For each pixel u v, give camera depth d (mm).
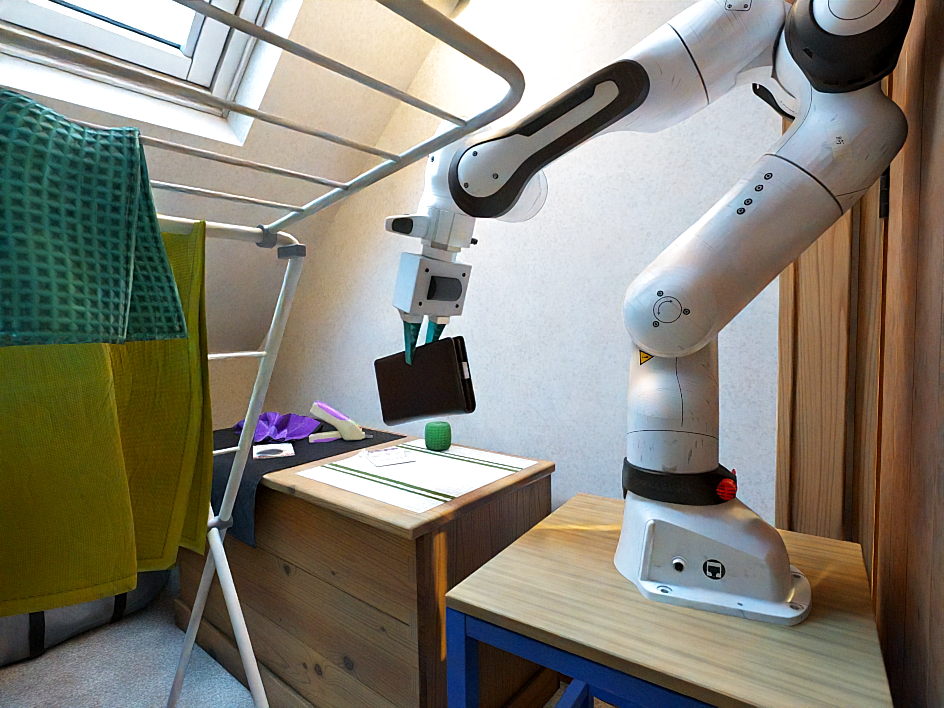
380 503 840
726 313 551
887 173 736
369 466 1049
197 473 527
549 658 536
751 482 881
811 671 466
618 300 1014
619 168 997
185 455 491
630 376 684
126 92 1091
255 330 1812
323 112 1269
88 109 993
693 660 483
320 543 925
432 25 254
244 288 1615
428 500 847
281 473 1016
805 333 803
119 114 1030
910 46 602
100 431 402
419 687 780
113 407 409
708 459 607
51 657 1236
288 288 610
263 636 1080
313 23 1088
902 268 621
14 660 1201
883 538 719
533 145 598
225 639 1174
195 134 1143
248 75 1190
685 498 596
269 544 1042
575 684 930
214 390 1792
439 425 1157
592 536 761
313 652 961
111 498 407
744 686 449
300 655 990
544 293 1120
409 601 782
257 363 1913
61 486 394
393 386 842
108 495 406
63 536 394
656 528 604
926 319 492
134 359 483
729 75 589
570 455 1101
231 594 717
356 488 914
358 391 1548
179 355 492
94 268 298
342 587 890
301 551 967
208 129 1186
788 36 520
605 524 804
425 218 731
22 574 387
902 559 582
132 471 477
